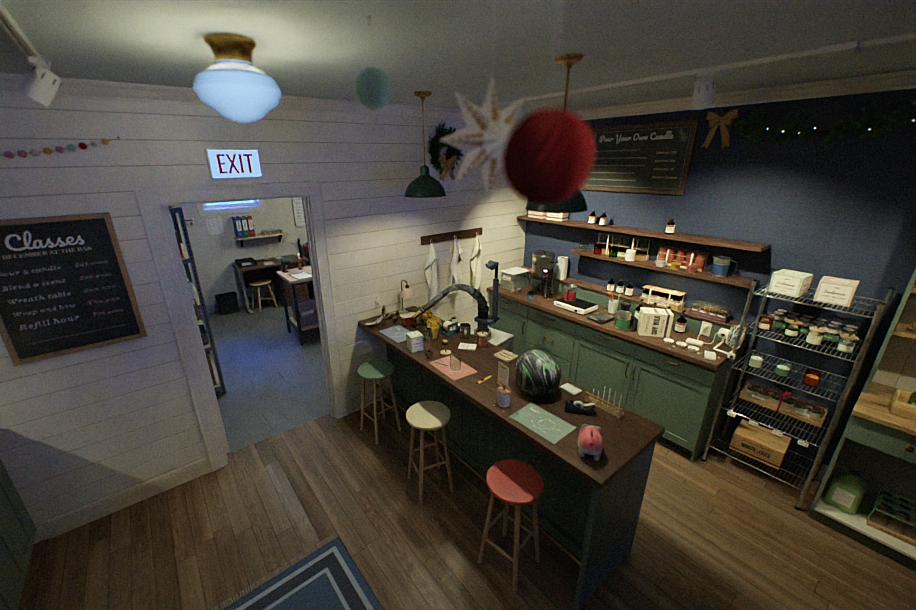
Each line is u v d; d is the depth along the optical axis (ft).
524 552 7.832
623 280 12.315
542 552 7.827
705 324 10.246
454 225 12.770
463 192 12.624
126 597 7.129
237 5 3.615
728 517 8.521
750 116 8.983
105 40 4.572
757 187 9.169
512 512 8.722
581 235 13.139
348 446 10.817
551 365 7.403
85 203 7.216
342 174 10.026
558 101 10.078
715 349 9.327
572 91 8.394
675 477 9.603
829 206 8.289
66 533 8.387
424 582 7.305
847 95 7.739
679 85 8.061
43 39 4.502
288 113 8.876
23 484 7.780
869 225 7.895
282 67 6.007
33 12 3.706
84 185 7.142
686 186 10.334
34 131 6.588
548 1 3.634
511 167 2.203
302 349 16.453
